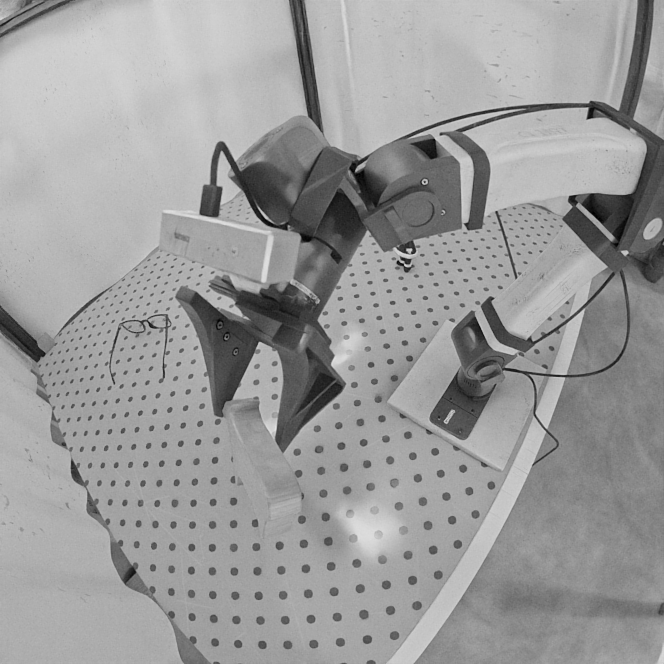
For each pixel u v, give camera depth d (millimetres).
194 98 771
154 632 294
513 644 746
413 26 704
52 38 374
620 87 492
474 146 201
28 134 467
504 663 708
